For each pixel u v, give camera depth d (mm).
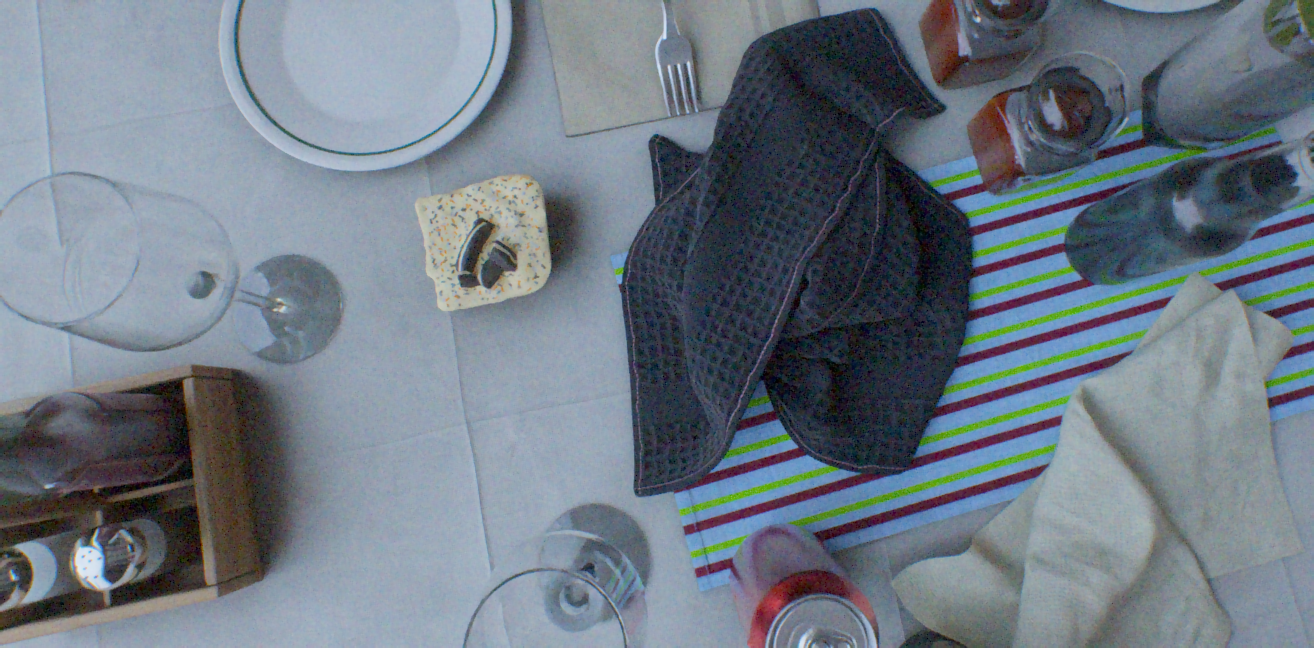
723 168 490
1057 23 556
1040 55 553
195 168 535
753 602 403
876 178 498
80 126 539
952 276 515
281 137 521
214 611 495
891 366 511
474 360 519
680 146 541
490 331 522
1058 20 557
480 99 526
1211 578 504
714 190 486
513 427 513
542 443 511
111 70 545
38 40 547
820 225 480
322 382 516
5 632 444
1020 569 499
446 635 494
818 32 539
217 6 552
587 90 542
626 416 514
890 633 497
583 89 542
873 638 379
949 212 526
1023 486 507
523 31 552
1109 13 558
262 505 504
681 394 510
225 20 532
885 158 536
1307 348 522
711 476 506
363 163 519
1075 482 485
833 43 541
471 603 497
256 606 495
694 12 553
